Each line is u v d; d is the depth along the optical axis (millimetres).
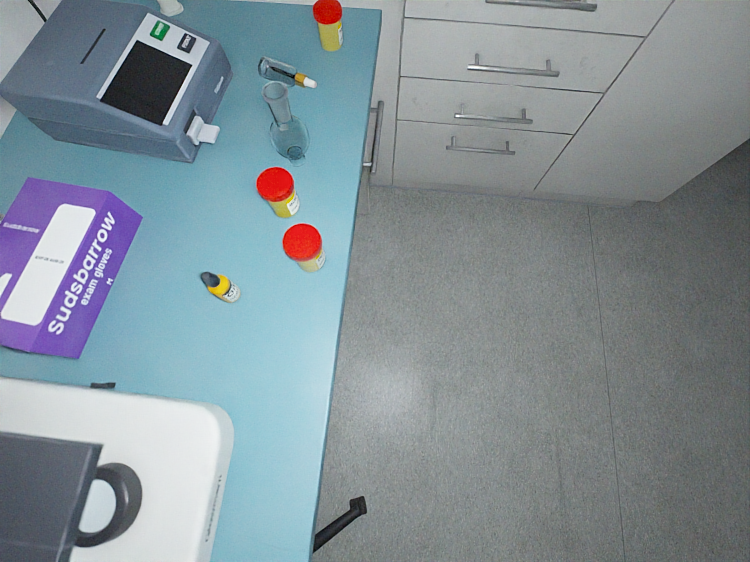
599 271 1298
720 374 1177
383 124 1003
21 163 543
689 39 694
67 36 475
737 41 686
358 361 1189
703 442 1107
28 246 420
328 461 1089
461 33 734
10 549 214
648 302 1259
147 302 470
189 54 506
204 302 470
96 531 321
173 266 487
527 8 674
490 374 1176
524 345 1208
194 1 666
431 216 1370
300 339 455
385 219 1365
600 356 1196
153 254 493
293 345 452
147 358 446
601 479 1073
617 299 1263
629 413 1136
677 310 1250
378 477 1075
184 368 442
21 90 444
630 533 1026
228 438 387
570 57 758
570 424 1125
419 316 1240
